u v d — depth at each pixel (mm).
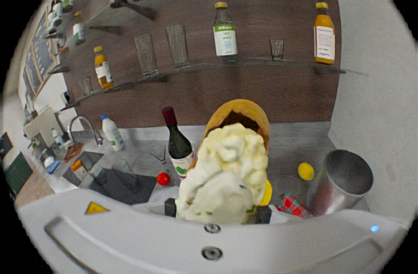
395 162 171
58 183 481
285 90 549
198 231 53
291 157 555
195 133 737
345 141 479
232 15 415
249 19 415
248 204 81
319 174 320
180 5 404
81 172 679
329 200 254
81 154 766
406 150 128
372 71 257
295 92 545
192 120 698
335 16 311
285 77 518
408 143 122
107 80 483
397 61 124
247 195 80
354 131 412
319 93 522
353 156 295
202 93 613
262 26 422
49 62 543
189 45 501
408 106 118
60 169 602
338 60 417
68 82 654
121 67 577
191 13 424
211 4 396
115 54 537
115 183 521
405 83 115
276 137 682
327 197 260
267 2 361
